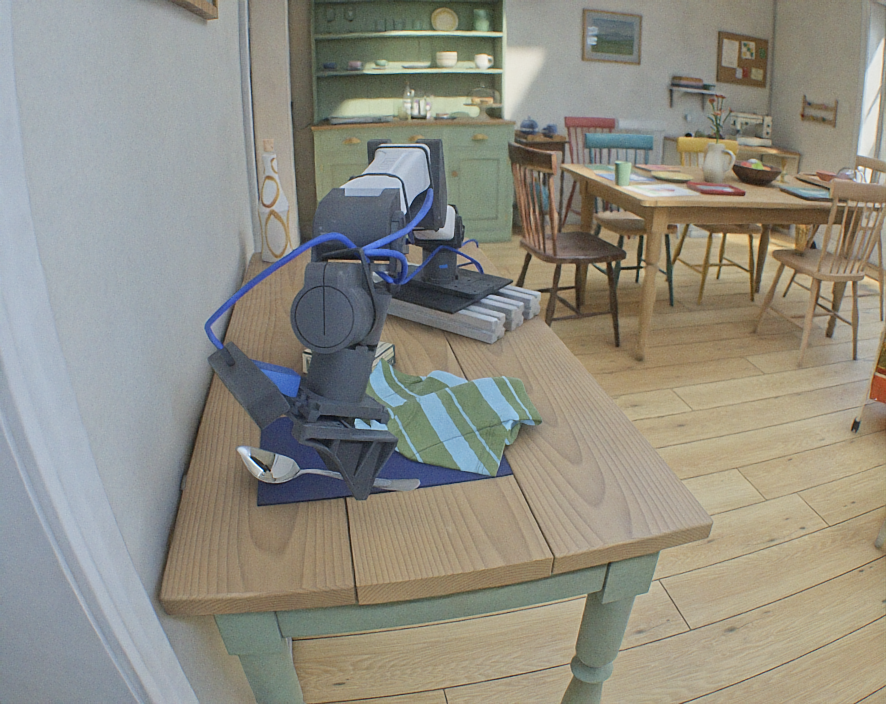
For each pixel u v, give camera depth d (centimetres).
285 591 51.0
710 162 266.4
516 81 440.7
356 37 400.4
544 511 61.3
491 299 106.3
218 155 112.8
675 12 436.6
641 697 114.4
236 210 135.5
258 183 395.6
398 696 117.8
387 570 53.8
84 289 44.5
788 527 160.8
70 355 40.9
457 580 53.9
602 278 368.6
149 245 64.4
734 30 450.5
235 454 70.3
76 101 42.1
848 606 129.0
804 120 443.8
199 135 94.2
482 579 54.5
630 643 129.0
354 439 53.6
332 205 53.1
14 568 33.5
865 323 305.4
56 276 39.1
